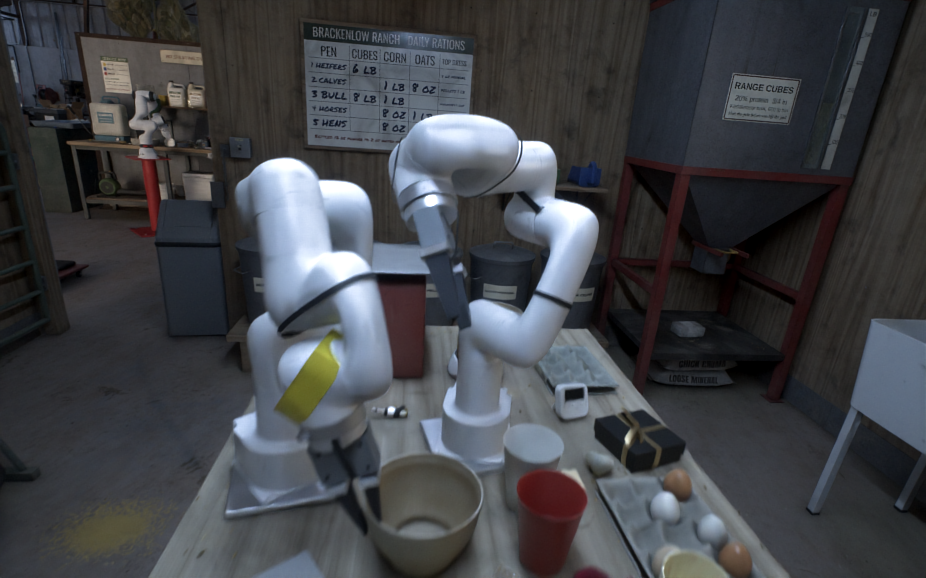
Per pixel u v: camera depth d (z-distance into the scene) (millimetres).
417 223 605
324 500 764
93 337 3009
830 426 2582
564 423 1022
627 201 3003
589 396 1134
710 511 777
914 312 2173
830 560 1782
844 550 1831
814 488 2152
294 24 2571
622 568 692
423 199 614
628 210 3120
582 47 2760
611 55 2791
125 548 1620
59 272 3778
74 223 5597
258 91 2661
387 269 1062
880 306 2331
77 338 2982
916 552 1847
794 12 2137
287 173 541
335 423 539
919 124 2177
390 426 969
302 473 768
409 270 1066
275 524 721
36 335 2951
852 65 2239
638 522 767
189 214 2952
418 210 610
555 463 734
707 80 2197
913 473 2000
